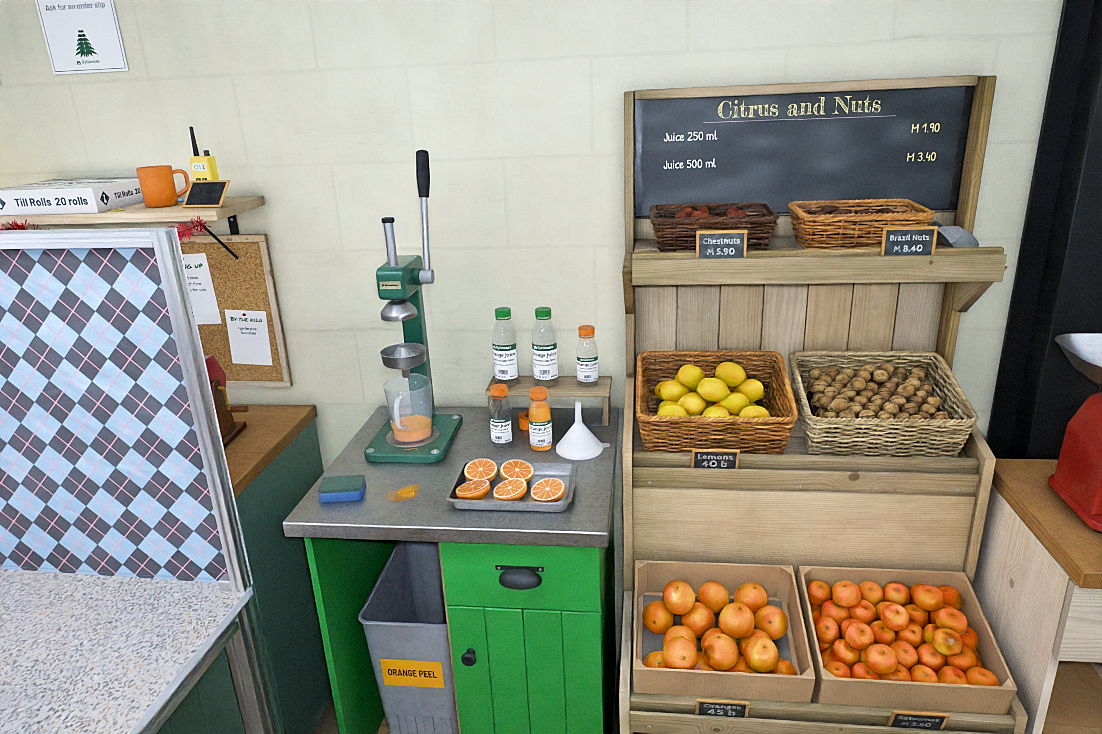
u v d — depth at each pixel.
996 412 1.958
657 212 1.842
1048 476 1.652
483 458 1.751
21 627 1.589
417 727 1.964
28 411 1.617
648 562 1.812
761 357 1.931
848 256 1.582
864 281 1.593
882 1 1.676
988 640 1.589
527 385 2.012
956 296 1.794
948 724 1.520
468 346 2.090
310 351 2.156
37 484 1.685
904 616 1.616
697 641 1.734
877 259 1.574
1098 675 1.724
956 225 1.795
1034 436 1.766
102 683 1.425
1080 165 1.666
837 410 1.724
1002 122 1.732
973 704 1.512
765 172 1.814
